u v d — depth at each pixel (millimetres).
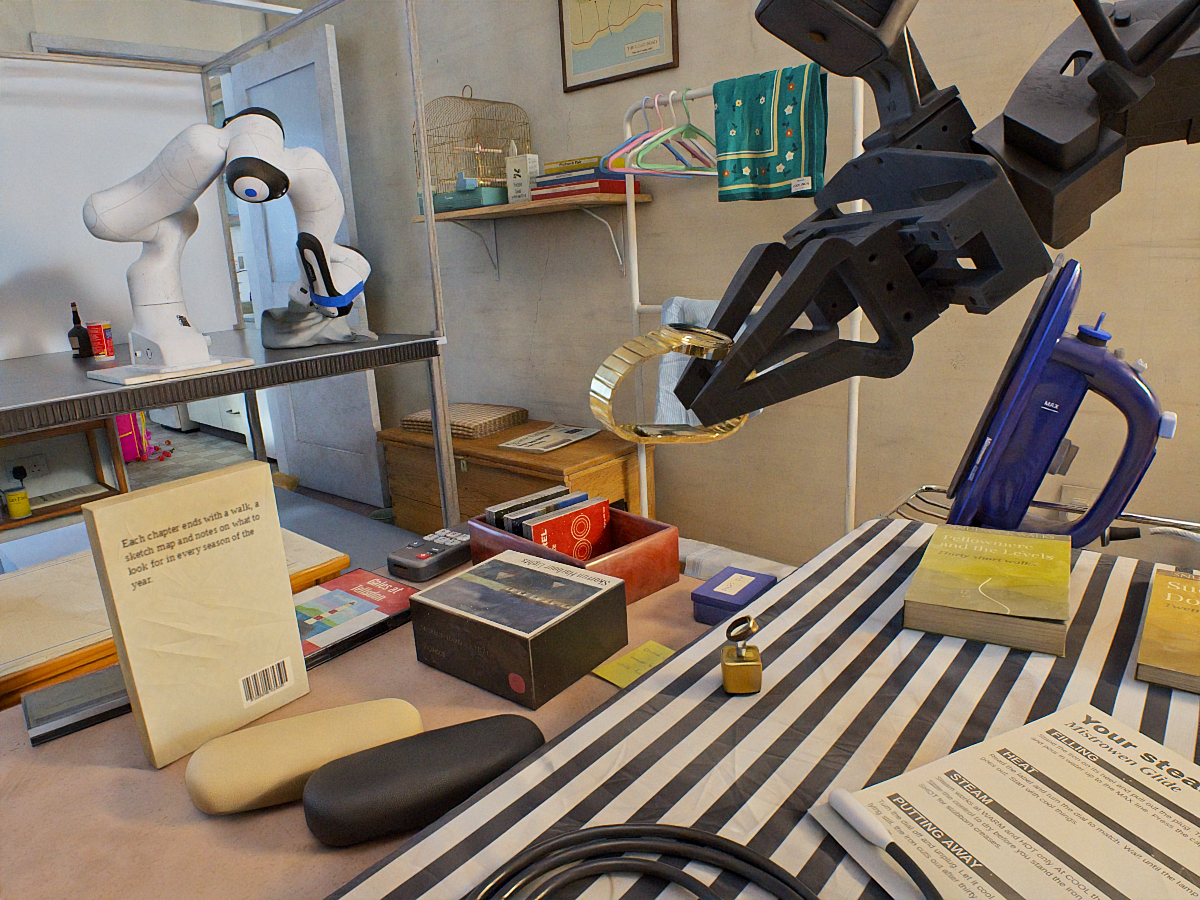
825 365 271
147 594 525
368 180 3223
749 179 1807
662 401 2052
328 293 1799
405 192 3072
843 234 304
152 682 534
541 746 471
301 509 2751
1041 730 439
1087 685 486
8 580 915
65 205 2463
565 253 2570
